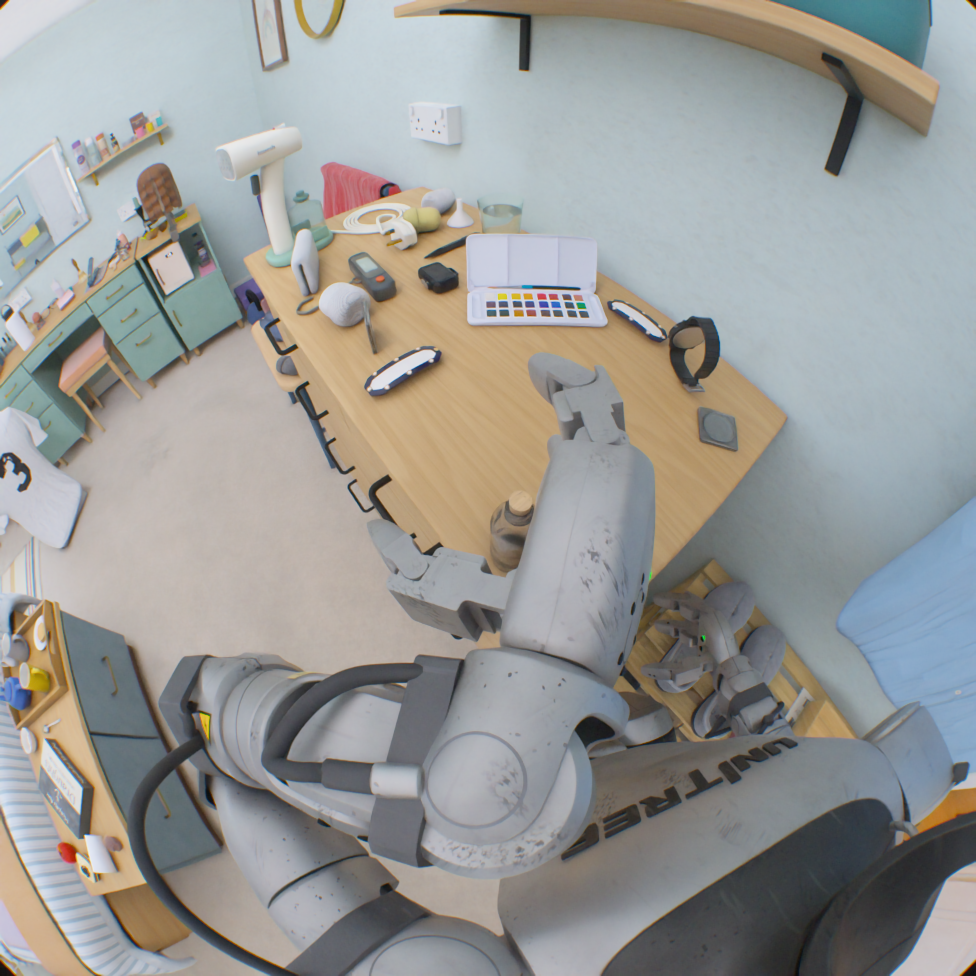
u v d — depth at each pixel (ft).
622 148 1.322
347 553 4.323
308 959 0.203
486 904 2.453
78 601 3.744
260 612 3.949
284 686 0.418
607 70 1.040
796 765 0.401
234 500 4.628
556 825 0.243
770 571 2.045
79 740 1.745
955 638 0.642
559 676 0.326
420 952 0.244
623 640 0.386
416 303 1.748
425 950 0.248
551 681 0.323
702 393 1.493
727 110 0.839
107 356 4.579
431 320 1.682
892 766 0.297
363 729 0.333
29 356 3.173
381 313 1.717
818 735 1.711
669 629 1.834
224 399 5.494
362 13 1.473
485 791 0.260
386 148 2.632
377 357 1.570
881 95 0.271
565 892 0.335
